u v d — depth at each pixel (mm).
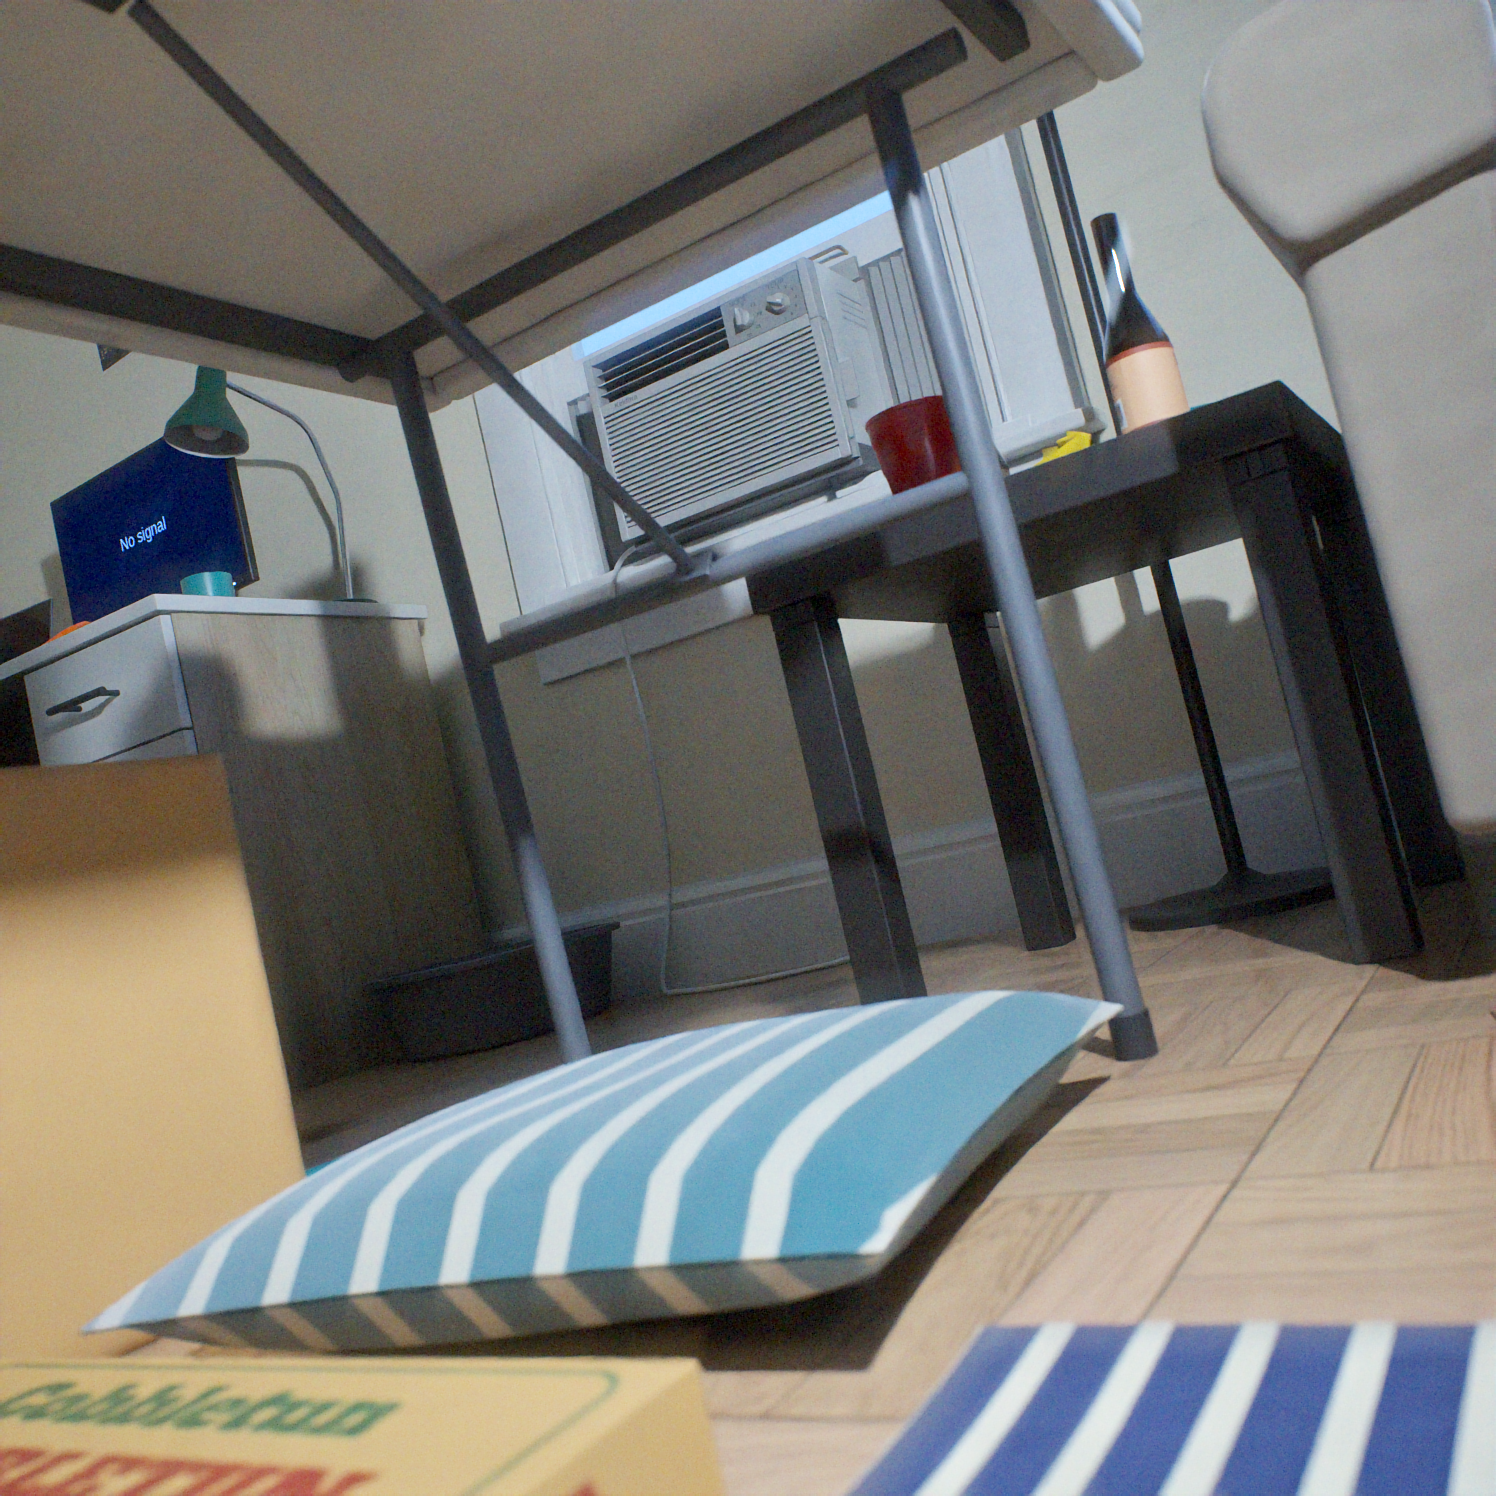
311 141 941
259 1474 419
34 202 937
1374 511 876
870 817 1307
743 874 2237
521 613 2447
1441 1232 513
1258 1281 508
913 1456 410
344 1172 693
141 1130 811
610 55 923
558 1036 1175
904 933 1310
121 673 2084
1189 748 1879
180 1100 837
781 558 1031
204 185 964
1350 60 850
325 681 2266
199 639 2079
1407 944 1066
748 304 2047
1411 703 1448
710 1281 537
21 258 985
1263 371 1807
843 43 972
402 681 2412
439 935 2345
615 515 2393
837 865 1310
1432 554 859
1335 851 1089
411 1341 624
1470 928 1132
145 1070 823
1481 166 837
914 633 2073
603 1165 593
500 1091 831
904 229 953
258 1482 413
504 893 2498
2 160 883
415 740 2405
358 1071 2138
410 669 2435
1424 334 855
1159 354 1253
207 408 2345
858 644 2120
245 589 2801
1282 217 876
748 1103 614
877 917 1292
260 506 2767
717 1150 572
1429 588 860
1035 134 1943
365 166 987
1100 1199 648
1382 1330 421
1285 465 1093
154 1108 821
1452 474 851
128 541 2630
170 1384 535
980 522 948
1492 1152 587
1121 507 1218
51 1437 504
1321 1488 343
